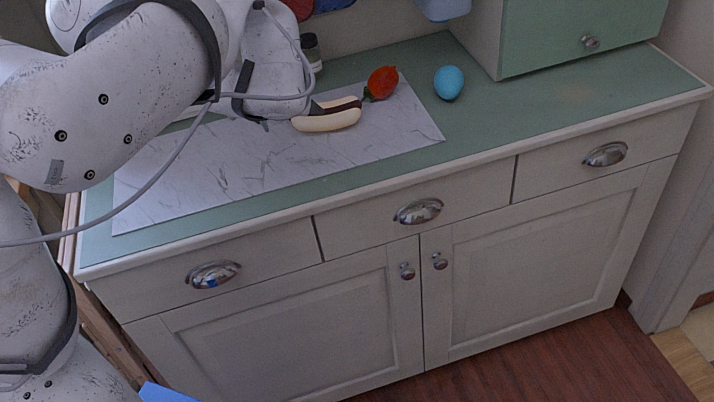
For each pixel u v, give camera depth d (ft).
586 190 3.741
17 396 1.537
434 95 3.567
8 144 0.996
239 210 3.023
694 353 5.055
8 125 0.987
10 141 0.992
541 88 3.493
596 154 3.445
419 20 4.019
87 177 1.097
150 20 1.165
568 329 5.377
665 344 5.147
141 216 3.061
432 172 3.089
